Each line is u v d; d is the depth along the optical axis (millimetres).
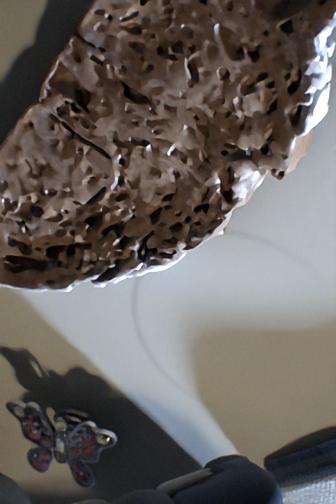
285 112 287
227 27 282
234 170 302
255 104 291
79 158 323
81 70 307
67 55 306
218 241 338
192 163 311
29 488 437
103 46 300
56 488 431
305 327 343
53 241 345
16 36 325
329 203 316
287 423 367
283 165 297
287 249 330
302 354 349
